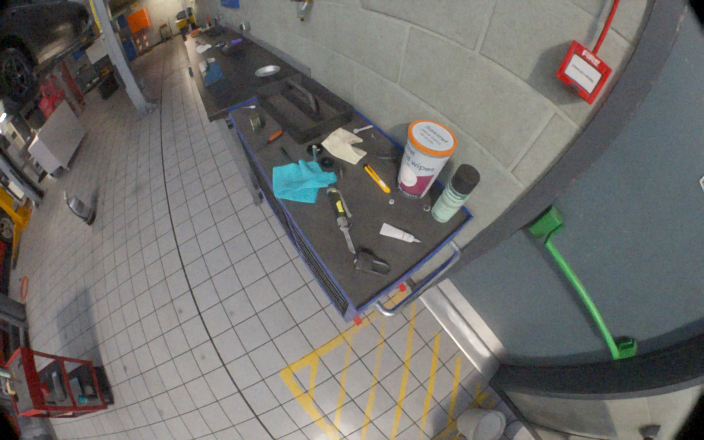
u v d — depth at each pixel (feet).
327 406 3.373
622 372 0.826
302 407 3.329
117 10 9.866
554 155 1.217
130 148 6.956
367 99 2.831
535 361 2.652
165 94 9.238
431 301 4.564
